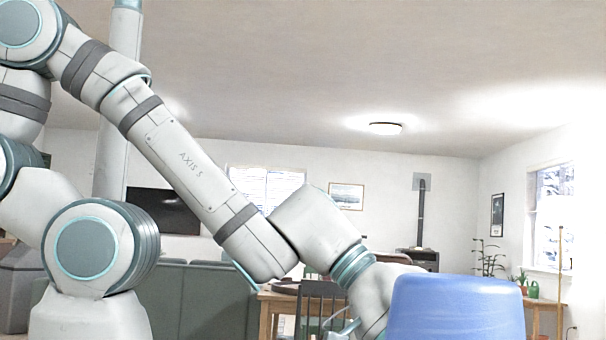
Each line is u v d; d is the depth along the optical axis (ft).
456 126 20.729
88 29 12.884
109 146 2.951
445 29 11.438
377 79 15.337
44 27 2.285
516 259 22.454
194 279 15.683
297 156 27.599
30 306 15.451
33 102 2.340
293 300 11.096
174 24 12.193
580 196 17.698
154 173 27.231
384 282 2.161
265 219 2.321
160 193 26.924
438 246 27.477
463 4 10.194
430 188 27.707
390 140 24.553
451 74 14.436
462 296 0.781
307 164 27.583
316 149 27.670
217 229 2.293
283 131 24.125
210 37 12.868
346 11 10.865
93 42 2.365
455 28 11.349
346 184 27.505
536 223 21.810
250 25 11.948
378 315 2.127
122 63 2.339
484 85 15.220
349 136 24.255
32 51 2.281
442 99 16.993
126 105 2.317
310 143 26.804
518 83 14.826
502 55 12.753
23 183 2.254
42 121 2.420
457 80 14.926
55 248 2.161
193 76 16.295
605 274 15.964
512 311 0.797
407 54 13.122
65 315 2.119
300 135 24.820
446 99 16.961
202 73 15.914
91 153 27.194
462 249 27.512
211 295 15.665
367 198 27.550
